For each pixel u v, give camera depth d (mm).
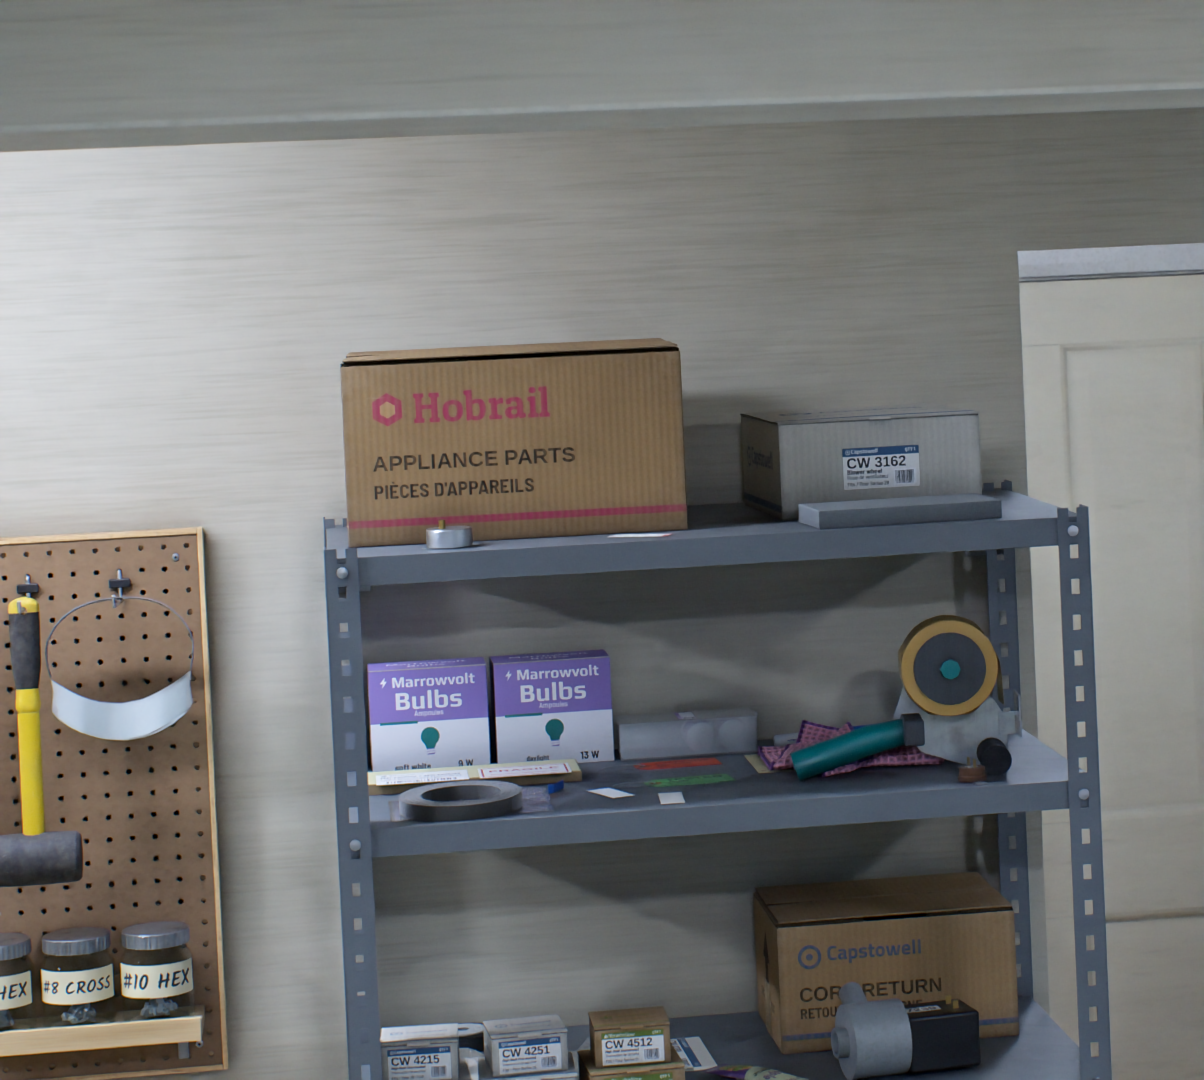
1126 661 6203
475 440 3475
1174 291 6199
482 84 2072
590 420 3488
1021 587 3912
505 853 3824
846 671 3882
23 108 2029
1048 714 6178
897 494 3596
